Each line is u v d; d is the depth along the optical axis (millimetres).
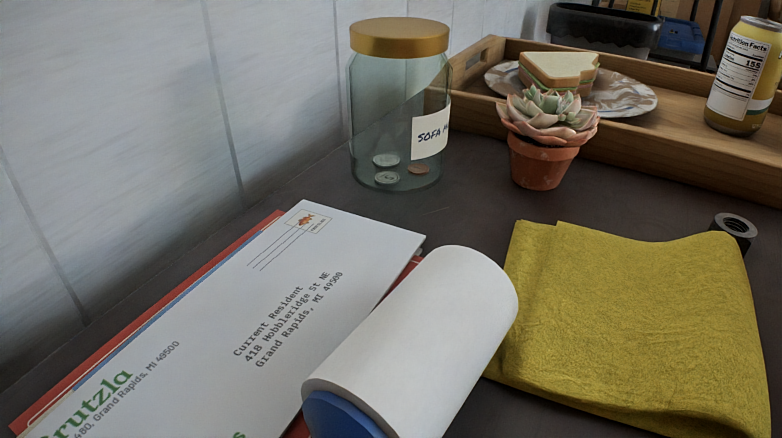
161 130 385
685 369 206
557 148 348
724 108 457
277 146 531
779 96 522
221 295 264
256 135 494
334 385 164
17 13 253
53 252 326
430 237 327
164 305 264
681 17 2542
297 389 213
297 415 205
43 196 307
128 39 331
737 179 370
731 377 196
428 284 205
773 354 239
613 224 343
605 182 395
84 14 294
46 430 189
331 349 233
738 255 262
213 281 273
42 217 311
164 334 239
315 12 518
